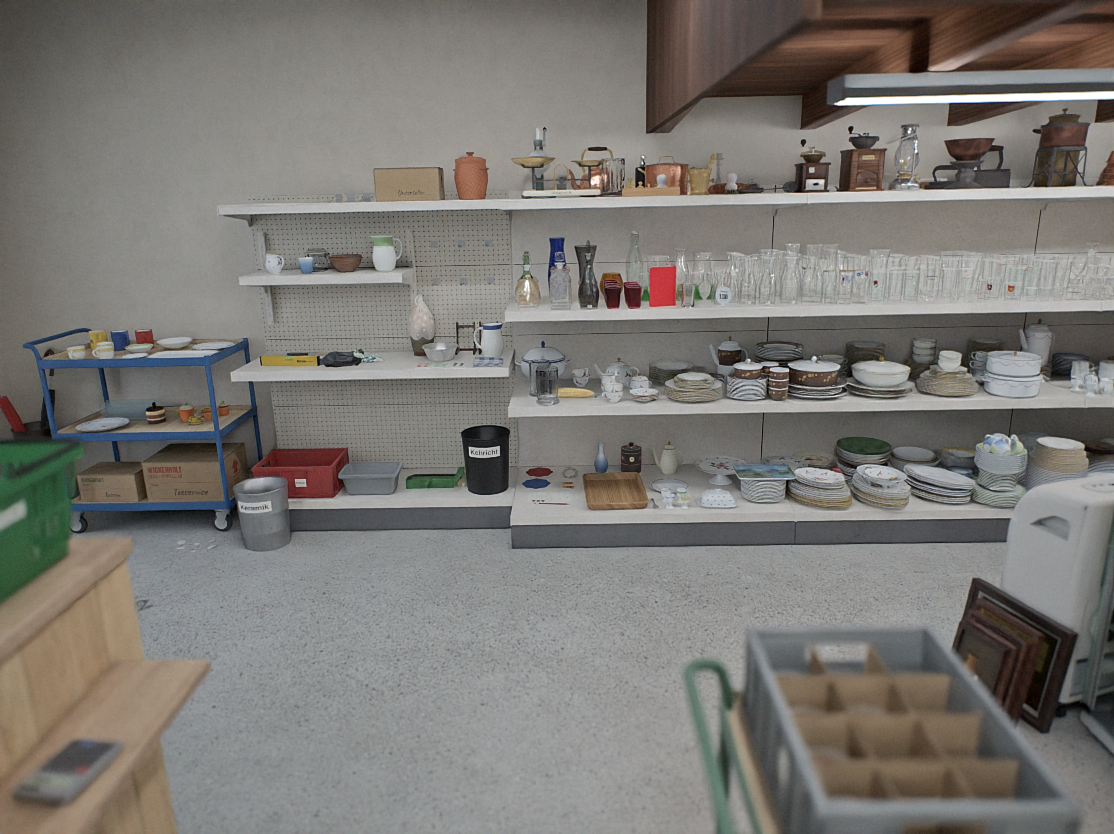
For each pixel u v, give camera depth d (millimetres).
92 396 4353
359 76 3886
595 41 3828
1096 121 3880
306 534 3949
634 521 3704
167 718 1503
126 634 1724
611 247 4043
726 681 1340
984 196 3398
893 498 3643
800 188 3460
